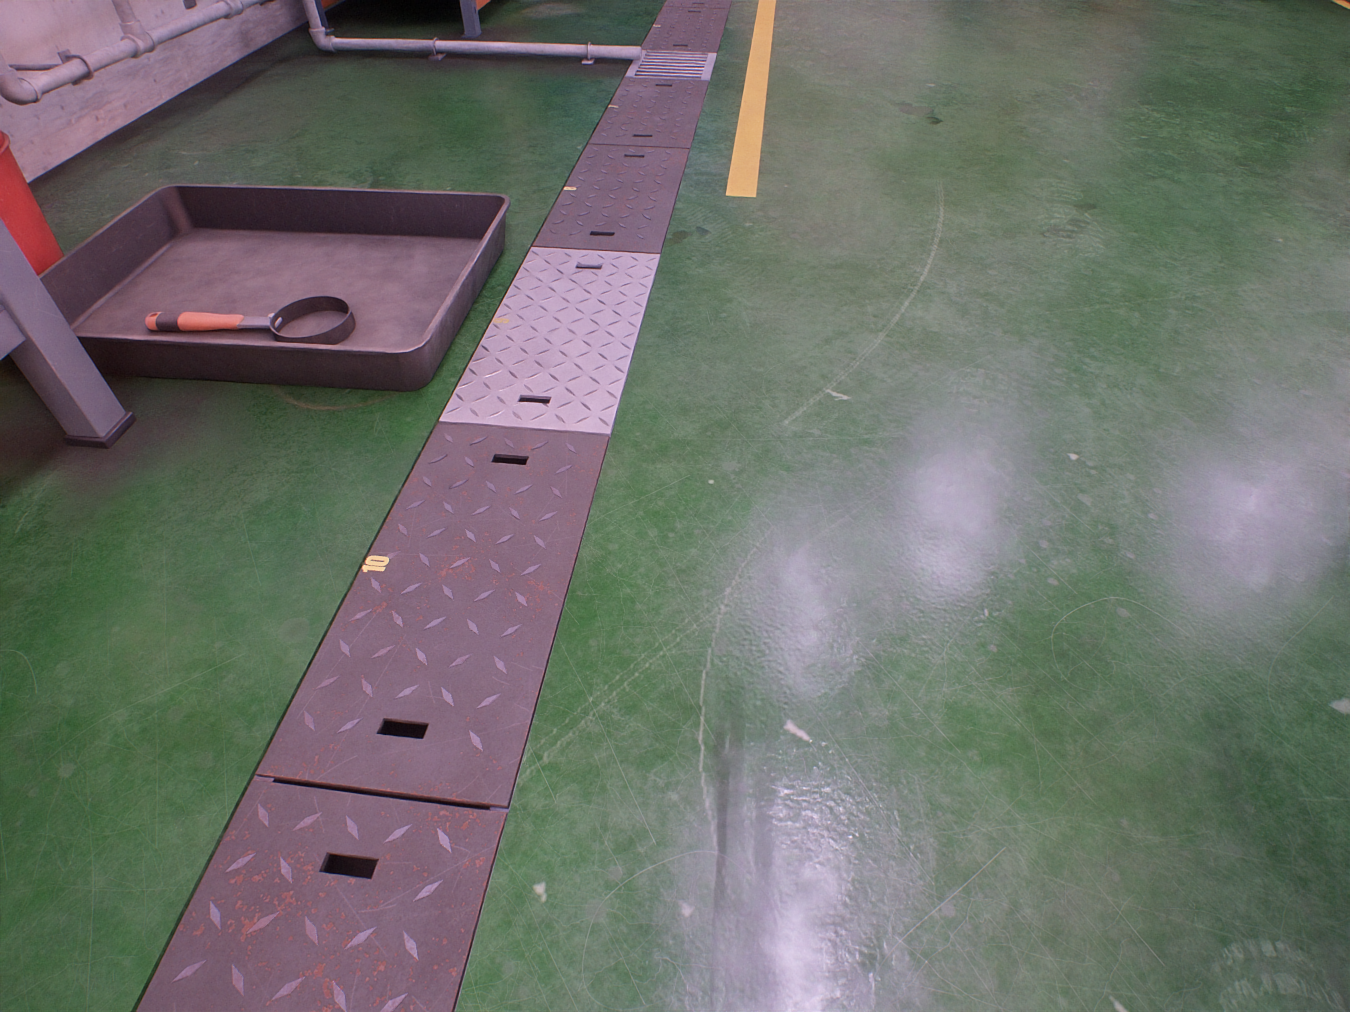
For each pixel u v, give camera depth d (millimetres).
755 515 740
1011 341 957
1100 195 1275
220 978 459
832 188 1277
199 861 507
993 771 558
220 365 861
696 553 706
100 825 523
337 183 1286
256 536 717
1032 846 519
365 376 855
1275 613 660
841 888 500
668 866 510
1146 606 665
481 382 890
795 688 607
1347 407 870
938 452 807
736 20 2060
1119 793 546
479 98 1593
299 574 685
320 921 483
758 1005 453
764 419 844
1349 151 1455
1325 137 1507
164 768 554
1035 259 1110
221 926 480
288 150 1394
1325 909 488
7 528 721
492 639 639
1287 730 580
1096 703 598
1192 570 694
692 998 455
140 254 1076
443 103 1572
